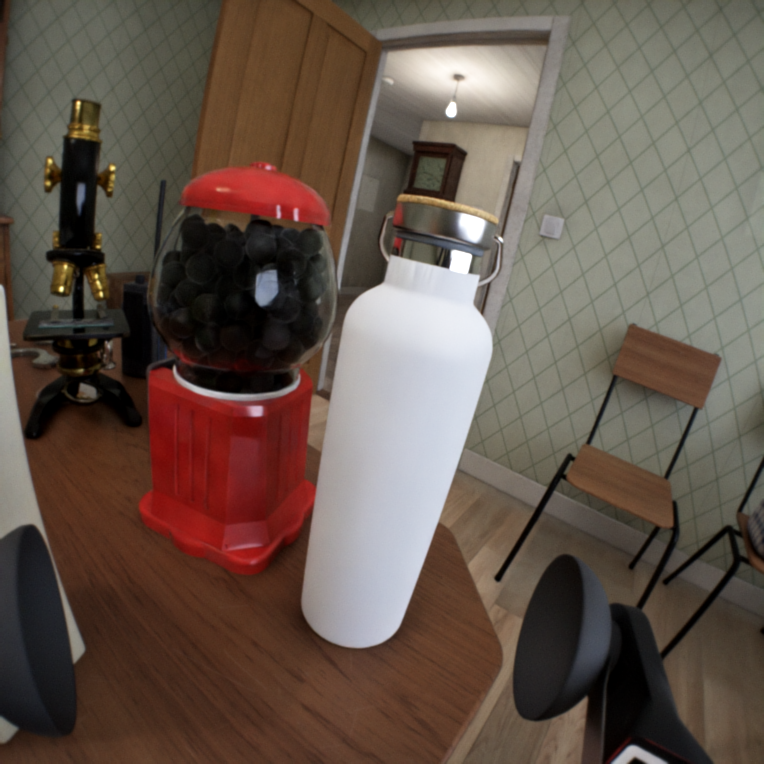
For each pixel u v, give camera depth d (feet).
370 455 0.594
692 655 3.468
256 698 0.619
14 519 0.418
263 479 0.880
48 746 0.426
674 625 3.879
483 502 5.732
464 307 0.571
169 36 5.719
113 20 4.872
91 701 0.515
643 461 4.830
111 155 6.001
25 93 4.433
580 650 0.213
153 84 5.966
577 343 5.077
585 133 4.383
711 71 3.346
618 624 0.263
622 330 4.705
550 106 4.491
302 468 1.088
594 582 0.249
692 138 3.690
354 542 0.656
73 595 0.686
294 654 0.726
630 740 0.169
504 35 4.606
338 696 0.661
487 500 5.800
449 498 5.669
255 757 0.521
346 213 6.743
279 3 3.925
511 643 3.489
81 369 1.152
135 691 0.560
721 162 3.579
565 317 5.100
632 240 4.397
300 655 0.728
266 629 0.765
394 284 0.570
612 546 5.206
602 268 4.688
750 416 3.955
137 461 1.163
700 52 3.346
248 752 0.525
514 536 5.106
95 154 0.952
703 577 4.487
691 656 3.455
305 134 5.313
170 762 0.474
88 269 1.040
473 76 8.495
